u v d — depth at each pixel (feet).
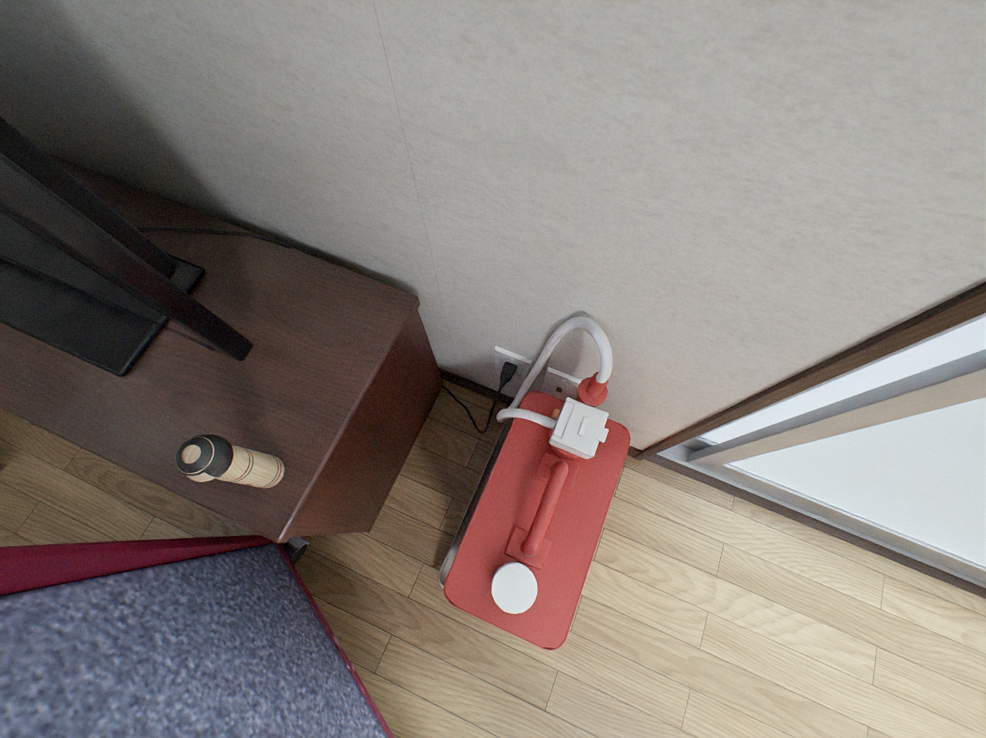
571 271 1.464
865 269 0.999
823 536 3.001
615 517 3.027
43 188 0.884
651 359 1.788
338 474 1.924
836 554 2.962
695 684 2.692
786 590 2.881
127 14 1.220
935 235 0.864
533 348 2.176
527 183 1.184
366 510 2.550
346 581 2.865
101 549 1.509
